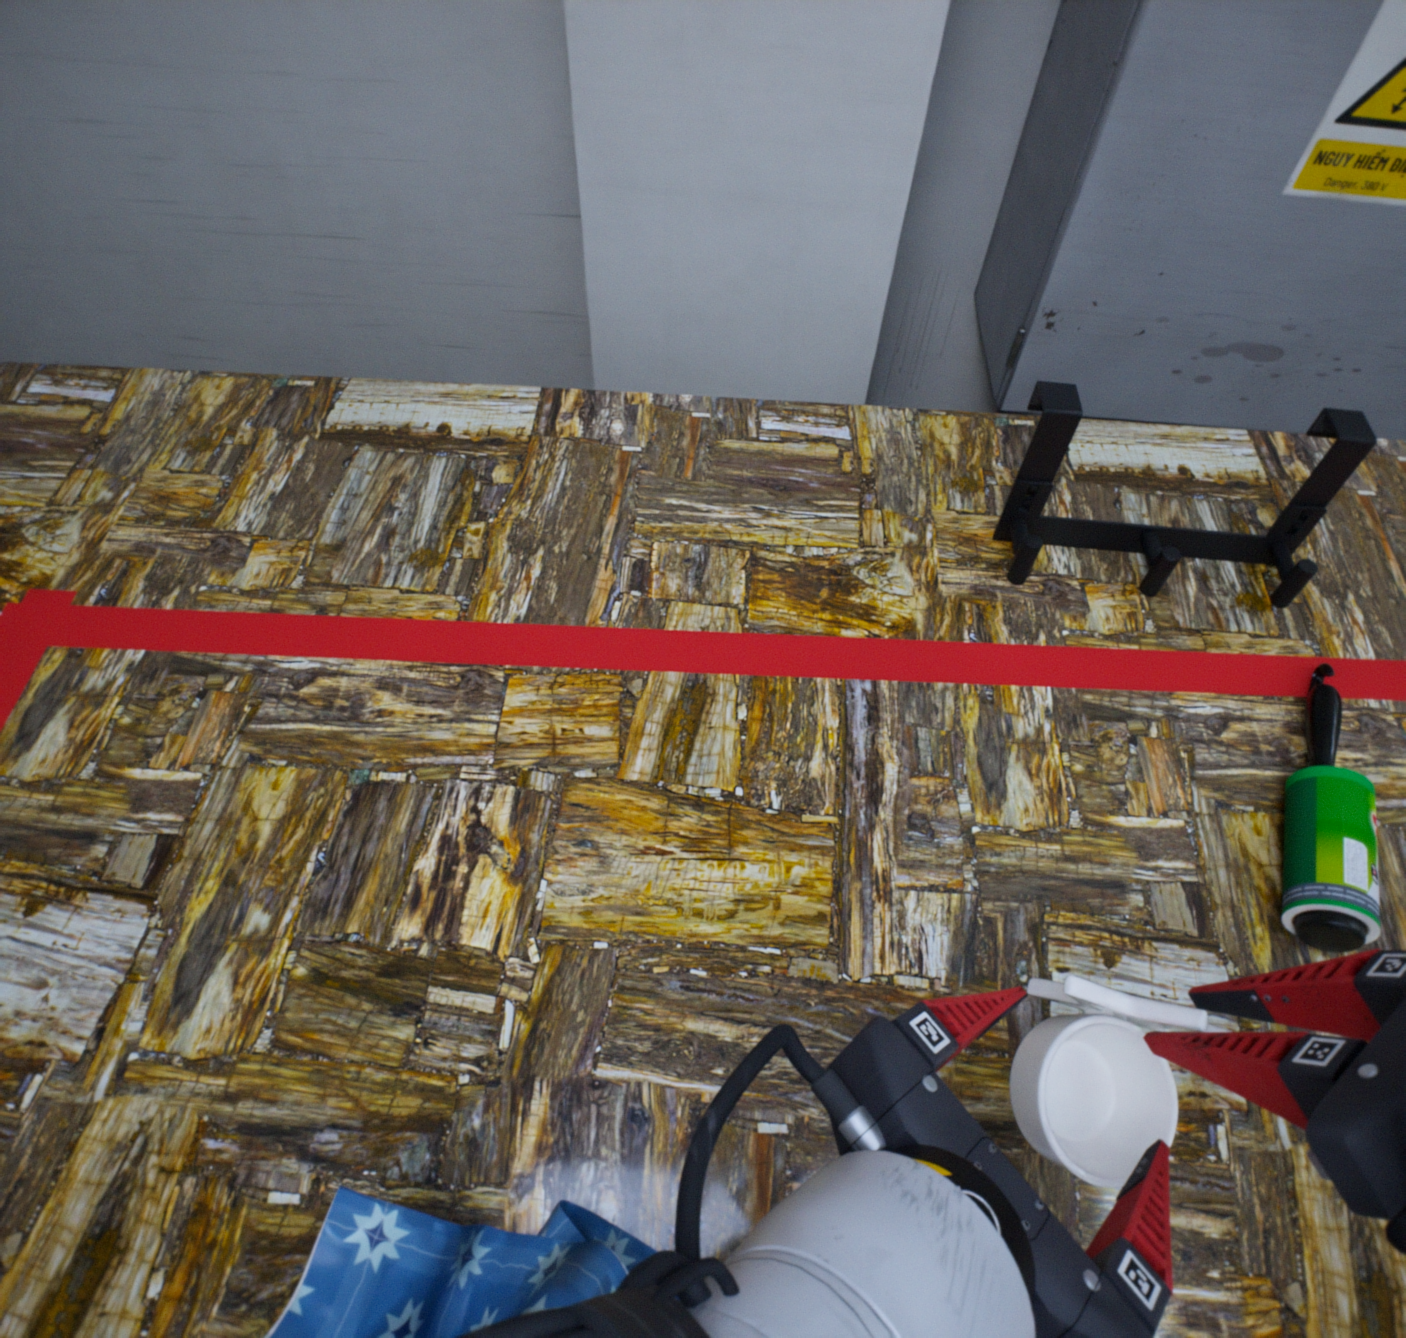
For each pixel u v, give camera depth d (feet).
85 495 2.433
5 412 2.602
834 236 3.553
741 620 2.288
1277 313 3.634
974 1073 1.706
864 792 2.032
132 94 4.012
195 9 3.723
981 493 2.580
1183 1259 1.545
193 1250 1.492
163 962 1.755
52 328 5.066
